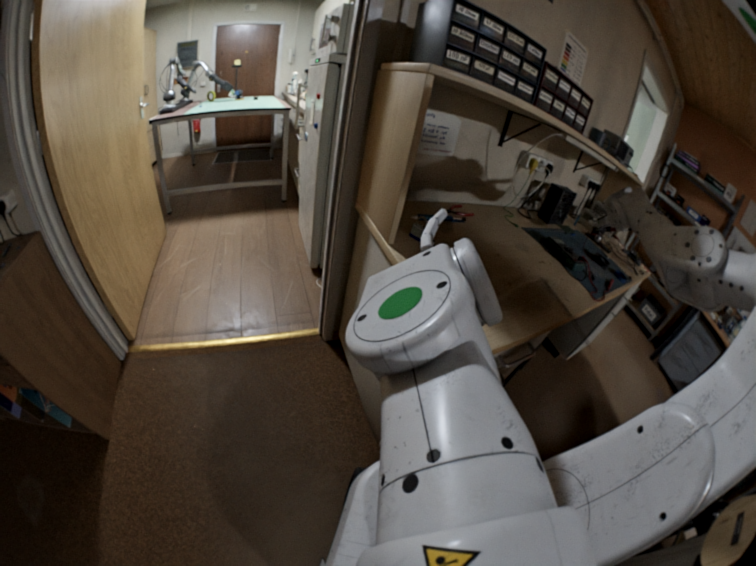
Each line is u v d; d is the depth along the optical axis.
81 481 0.486
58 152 0.481
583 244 0.929
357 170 0.785
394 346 0.126
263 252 1.781
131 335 1.054
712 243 0.139
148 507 0.548
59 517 0.299
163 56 2.239
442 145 0.797
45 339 0.474
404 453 0.091
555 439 0.951
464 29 0.359
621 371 1.288
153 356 1.052
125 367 0.961
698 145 0.869
